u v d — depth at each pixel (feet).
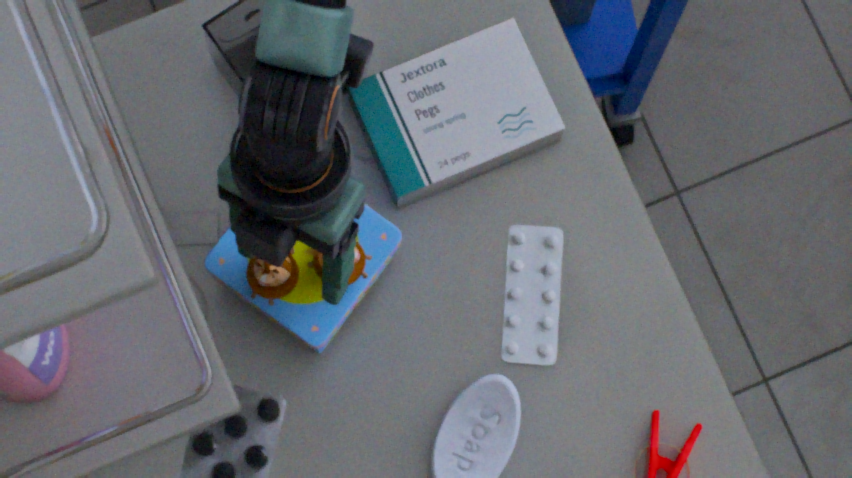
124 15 7.280
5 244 1.990
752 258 7.122
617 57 6.532
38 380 2.953
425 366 4.149
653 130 7.228
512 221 4.230
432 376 4.144
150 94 4.276
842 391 7.014
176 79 4.286
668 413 4.139
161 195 4.222
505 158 4.198
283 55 3.096
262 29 3.112
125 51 4.298
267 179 3.342
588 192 4.250
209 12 4.324
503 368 4.153
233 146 3.361
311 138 3.125
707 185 7.183
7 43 2.041
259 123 3.123
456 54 4.196
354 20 4.329
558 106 4.294
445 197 4.238
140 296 3.144
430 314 4.176
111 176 2.011
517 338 4.164
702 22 7.334
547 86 4.305
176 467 4.084
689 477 4.070
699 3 7.351
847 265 7.126
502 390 4.033
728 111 7.253
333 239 3.451
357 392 4.132
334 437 4.108
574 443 4.119
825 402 7.003
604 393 4.146
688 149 7.214
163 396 3.107
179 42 4.306
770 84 7.283
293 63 3.105
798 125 7.247
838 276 7.115
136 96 4.274
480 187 4.246
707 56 7.302
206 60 4.298
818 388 7.014
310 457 4.097
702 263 7.113
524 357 4.153
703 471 4.112
